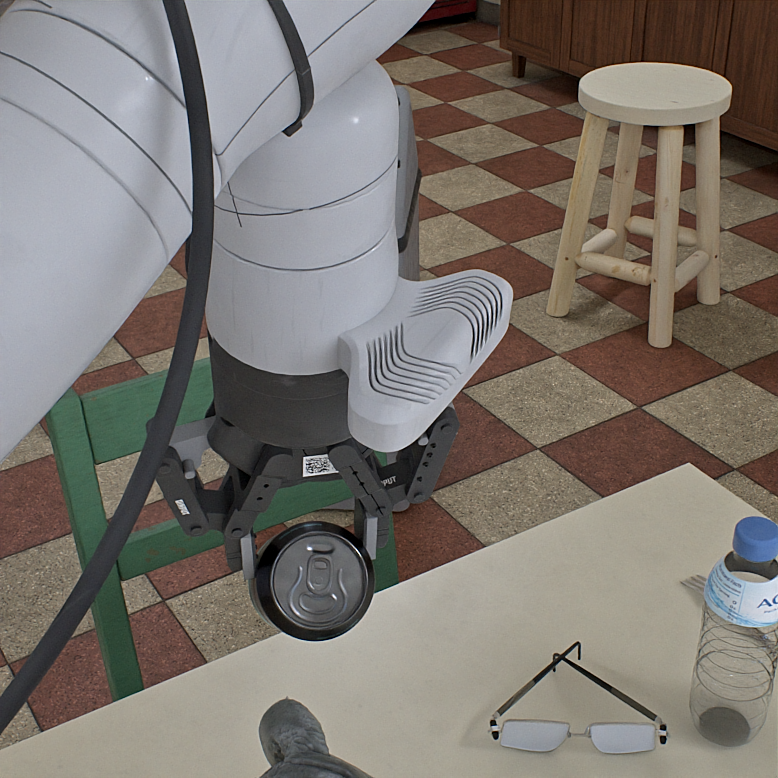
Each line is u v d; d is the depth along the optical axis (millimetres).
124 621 1336
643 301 3231
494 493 2513
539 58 4699
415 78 4983
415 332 434
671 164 2809
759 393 2820
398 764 962
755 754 961
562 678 1037
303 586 560
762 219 3670
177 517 529
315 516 2462
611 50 4344
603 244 3205
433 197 3887
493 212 3770
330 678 1045
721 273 3361
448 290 451
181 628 2187
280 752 738
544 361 2972
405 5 333
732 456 2604
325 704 1019
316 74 322
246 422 471
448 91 4822
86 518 1268
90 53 278
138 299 301
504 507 2471
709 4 3874
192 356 262
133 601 2254
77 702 2038
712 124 2923
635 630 1086
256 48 298
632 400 2808
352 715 1008
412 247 2330
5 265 265
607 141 4285
